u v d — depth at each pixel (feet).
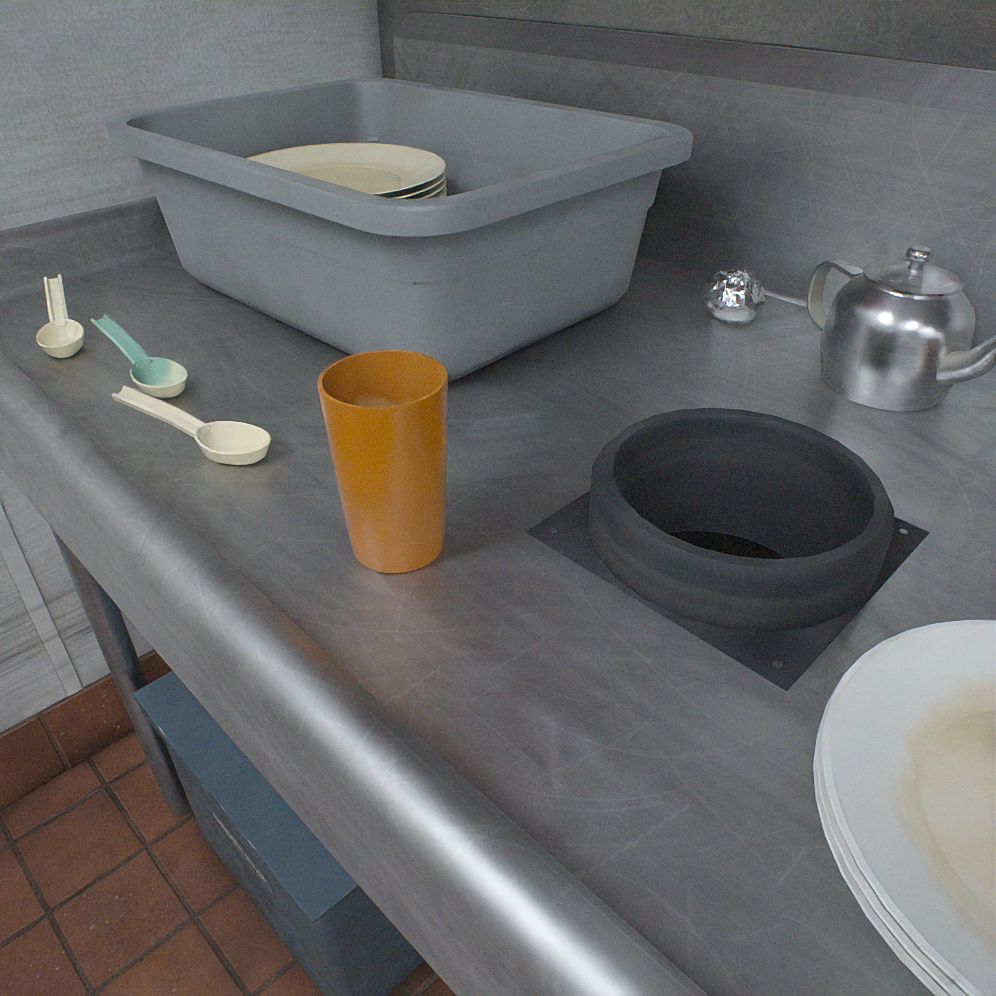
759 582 1.484
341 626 1.572
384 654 1.512
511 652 1.516
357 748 1.075
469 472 2.011
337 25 3.898
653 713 1.398
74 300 2.948
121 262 3.201
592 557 1.734
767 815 1.235
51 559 3.998
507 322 2.375
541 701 1.420
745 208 2.869
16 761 4.301
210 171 2.314
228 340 2.651
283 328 2.728
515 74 3.356
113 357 2.552
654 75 2.905
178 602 1.349
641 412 2.255
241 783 3.261
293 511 1.879
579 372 2.455
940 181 2.378
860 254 2.643
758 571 1.485
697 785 1.279
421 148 3.380
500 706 1.411
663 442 1.944
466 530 1.820
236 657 1.239
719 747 1.339
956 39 2.331
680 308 2.863
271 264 2.511
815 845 1.193
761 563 1.493
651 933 1.089
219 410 2.270
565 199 2.273
